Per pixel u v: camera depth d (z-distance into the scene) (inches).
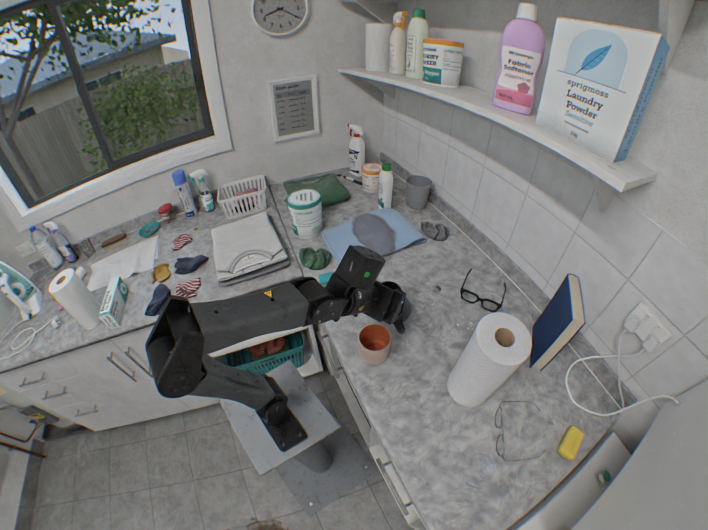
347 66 45.24
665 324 16.28
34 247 35.86
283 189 54.00
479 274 37.06
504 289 34.99
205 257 39.13
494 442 21.32
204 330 12.41
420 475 19.85
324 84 46.23
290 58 40.42
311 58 41.81
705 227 11.93
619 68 10.79
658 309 16.88
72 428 43.47
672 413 13.19
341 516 40.47
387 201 46.11
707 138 10.17
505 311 32.40
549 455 19.38
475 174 37.39
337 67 44.73
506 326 20.35
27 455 34.01
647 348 17.18
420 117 44.18
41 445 38.83
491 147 32.65
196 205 50.40
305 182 55.04
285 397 21.36
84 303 27.49
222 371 15.96
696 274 13.14
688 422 10.49
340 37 40.73
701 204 11.86
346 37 41.07
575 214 24.21
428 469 20.20
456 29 28.53
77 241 41.36
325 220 46.01
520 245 33.46
